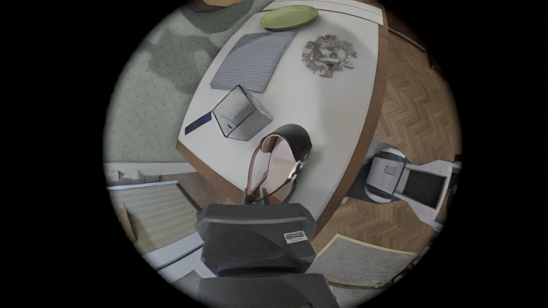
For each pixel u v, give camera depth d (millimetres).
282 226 92
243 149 286
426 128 679
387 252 693
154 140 311
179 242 656
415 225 628
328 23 237
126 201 545
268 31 294
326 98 238
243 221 91
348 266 812
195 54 300
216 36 316
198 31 239
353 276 761
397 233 701
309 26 254
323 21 241
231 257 54
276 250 67
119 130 155
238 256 56
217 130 314
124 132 177
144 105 224
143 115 235
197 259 595
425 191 174
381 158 345
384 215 787
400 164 265
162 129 331
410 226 654
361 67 214
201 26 231
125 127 177
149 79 198
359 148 216
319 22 245
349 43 217
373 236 791
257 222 93
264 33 291
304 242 75
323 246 928
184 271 401
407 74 731
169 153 397
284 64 269
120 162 174
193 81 365
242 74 292
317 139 240
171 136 382
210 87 340
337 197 223
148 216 684
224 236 73
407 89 749
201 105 345
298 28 263
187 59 285
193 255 611
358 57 216
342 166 224
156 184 1176
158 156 347
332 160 230
